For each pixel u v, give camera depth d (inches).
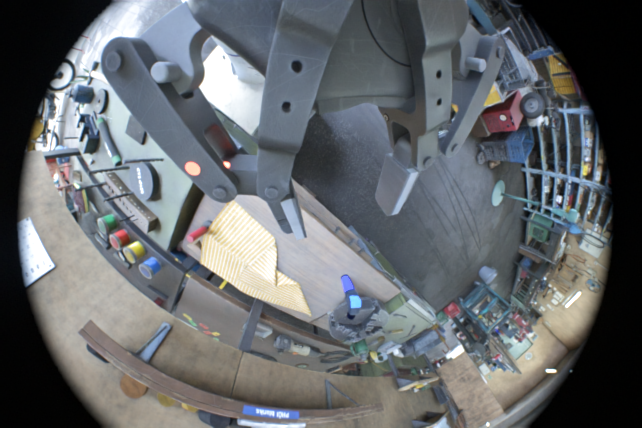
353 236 42.10
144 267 13.64
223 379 9.90
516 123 21.96
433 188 49.12
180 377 7.31
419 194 49.73
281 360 28.84
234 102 14.31
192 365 8.98
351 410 9.42
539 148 32.70
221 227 16.64
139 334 7.21
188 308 20.07
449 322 100.38
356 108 38.01
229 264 18.91
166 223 14.00
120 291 7.99
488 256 69.95
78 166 8.38
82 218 11.62
